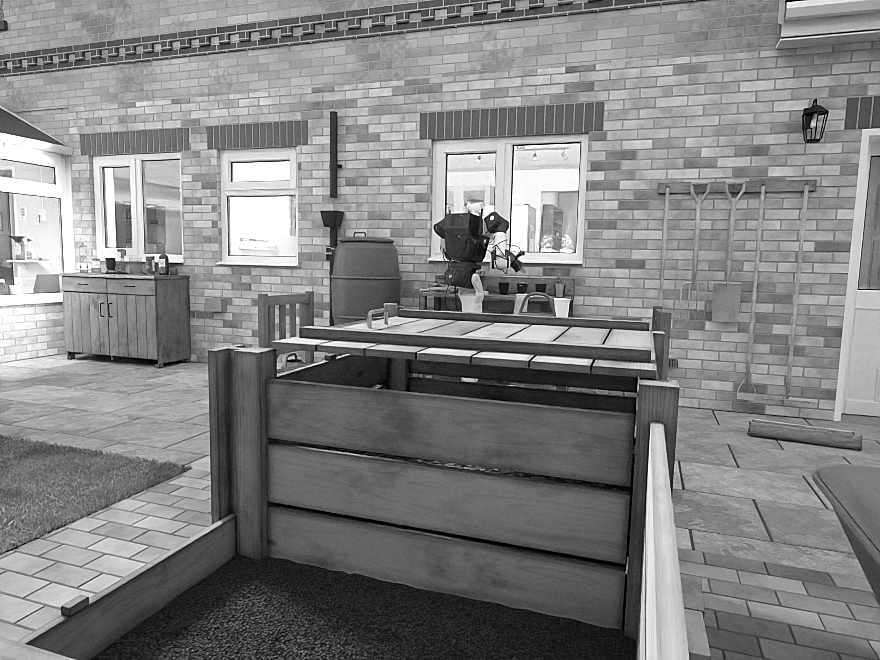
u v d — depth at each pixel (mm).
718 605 1919
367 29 5124
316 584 1334
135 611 1175
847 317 4198
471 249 4024
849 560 2236
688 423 4133
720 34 4277
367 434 1336
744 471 3188
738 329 4432
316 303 5568
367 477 1347
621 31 4487
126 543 2244
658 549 610
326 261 5494
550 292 4831
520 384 5012
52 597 1883
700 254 4464
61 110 6351
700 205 4354
